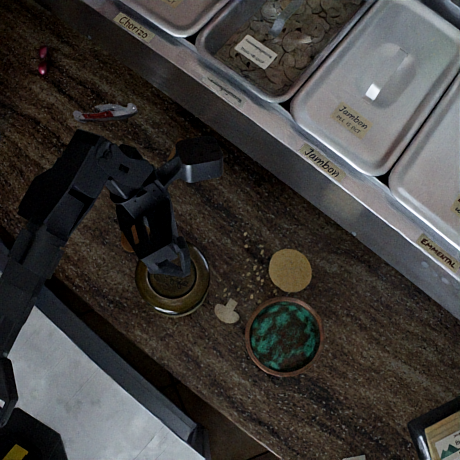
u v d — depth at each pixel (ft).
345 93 2.999
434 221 2.818
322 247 3.565
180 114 3.742
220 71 3.050
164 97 3.768
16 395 2.010
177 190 3.619
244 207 3.608
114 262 3.499
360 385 3.372
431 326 3.470
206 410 6.077
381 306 3.490
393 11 3.144
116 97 3.758
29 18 3.893
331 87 3.004
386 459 3.268
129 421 3.227
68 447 3.174
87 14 3.250
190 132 3.714
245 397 3.336
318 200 3.256
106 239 3.531
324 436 3.294
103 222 3.555
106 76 3.793
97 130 3.698
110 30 3.230
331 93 2.995
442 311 3.494
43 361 3.288
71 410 3.227
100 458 3.167
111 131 3.699
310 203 3.629
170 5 3.093
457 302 3.048
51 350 3.306
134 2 3.061
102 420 3.222
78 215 2.102
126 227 2.326
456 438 3.210
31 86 3.761
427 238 2.870
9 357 3.284
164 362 3.369
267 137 3.036
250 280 3.502
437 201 2.875
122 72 3.803
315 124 2.941
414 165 2.917
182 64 3.053
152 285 3.196
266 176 3.661
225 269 3.513
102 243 3.524
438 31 3.126
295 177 3.214
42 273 2.009
